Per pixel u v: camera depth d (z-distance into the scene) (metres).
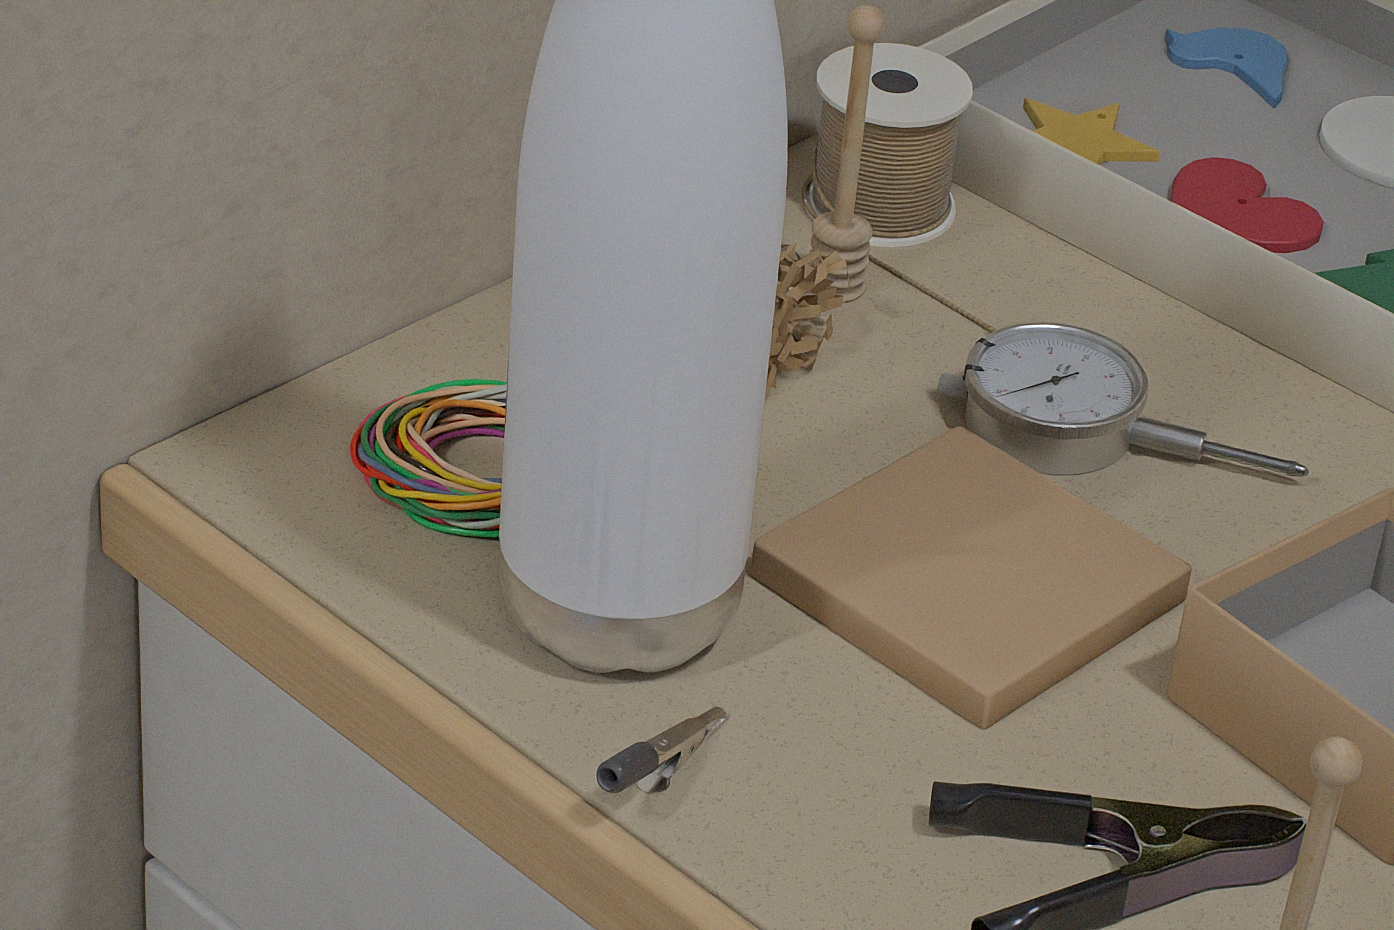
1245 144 1.280
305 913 1.117
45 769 1.134
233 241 1.077
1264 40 1.334
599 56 0.898
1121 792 0.993
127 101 1.015
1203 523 1.099
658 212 0.913
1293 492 1.116
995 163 1.233
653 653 1.005
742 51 0.901
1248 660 0.993
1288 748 0.993
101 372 1.062
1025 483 1.086
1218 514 1.103
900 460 1.091
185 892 1.174
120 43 1.002
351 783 1.064
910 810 0.980
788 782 0.986
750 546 1.072
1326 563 1.046
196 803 1.141
